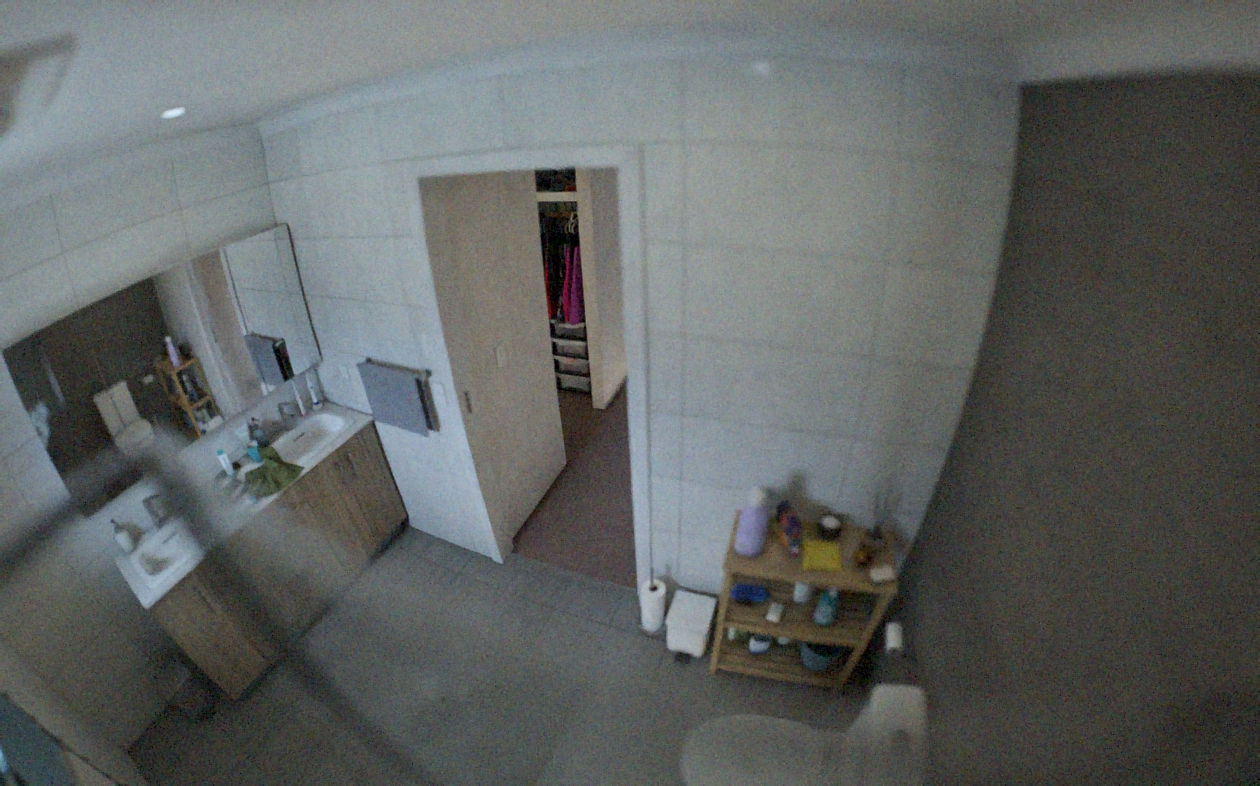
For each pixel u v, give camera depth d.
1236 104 0.258
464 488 2.341
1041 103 0.836
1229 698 0.082
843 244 1.294
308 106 1.650
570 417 3.865
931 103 1.052
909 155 1.132
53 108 0.428
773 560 1.550
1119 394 0.562
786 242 1.348
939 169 1.115
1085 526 0.591
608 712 0.173
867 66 1.073
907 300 1.290
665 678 1.885
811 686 1.775
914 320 1.305
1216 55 0.266
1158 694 0.284
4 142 0.399
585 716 0.181
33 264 0.894
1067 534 0.642
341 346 2.237
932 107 1.056
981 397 1.204
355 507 2.260
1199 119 0.337
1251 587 0.204
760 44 1.128
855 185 1.216
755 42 1.128
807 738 0.154
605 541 2.681
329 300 2.130
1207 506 0.315
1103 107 0.584
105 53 0.368
